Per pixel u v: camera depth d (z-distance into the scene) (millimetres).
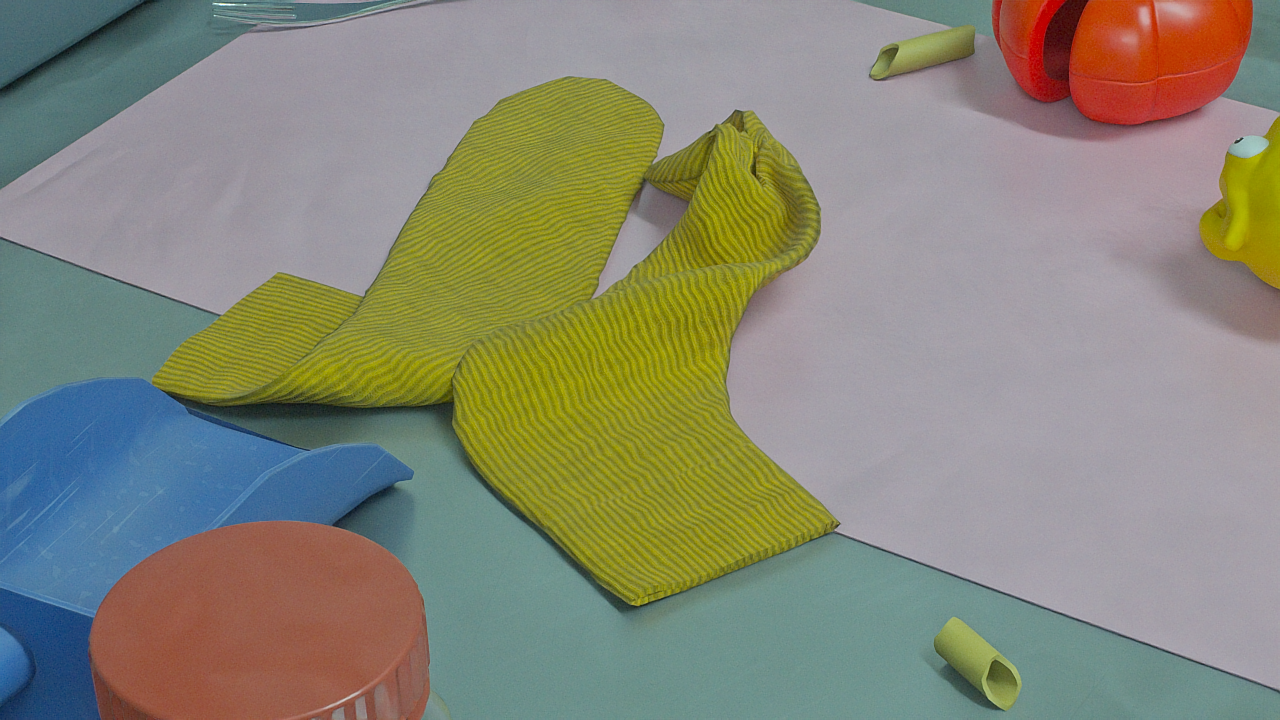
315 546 629
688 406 844
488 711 749
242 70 1021
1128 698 744
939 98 988
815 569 790
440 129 984
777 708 746
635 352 852
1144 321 877
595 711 748
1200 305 883
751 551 790
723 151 898
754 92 996
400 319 876
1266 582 777
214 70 1022
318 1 1060
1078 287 893
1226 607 770
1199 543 792
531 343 850
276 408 859
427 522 813
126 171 969
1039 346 869
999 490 814
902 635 767
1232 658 753
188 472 830
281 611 612
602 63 1016
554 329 852
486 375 846
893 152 961
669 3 1049
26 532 792
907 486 817
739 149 904
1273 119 968
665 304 854
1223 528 796
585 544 796
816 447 833
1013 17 961
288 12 1046
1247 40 967
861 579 786
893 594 781
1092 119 963
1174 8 942
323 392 847
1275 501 805
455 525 812
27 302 910
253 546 630
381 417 854
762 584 786
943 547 794
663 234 926
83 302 909
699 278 855
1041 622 769
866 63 1009
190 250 929
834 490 816
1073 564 786
